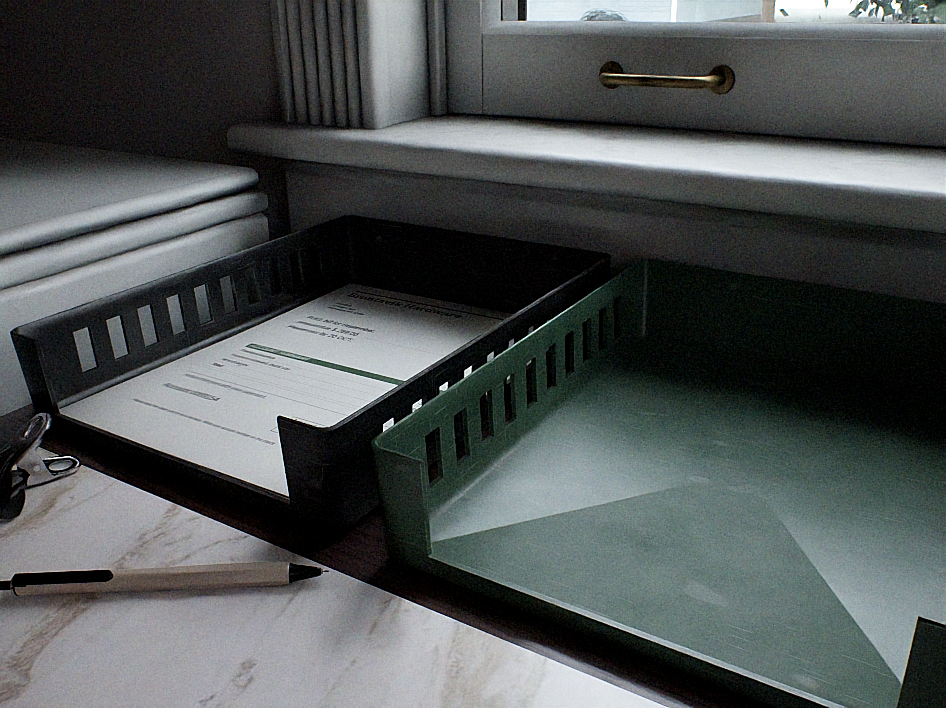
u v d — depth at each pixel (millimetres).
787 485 440
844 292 543
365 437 409
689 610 354
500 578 376
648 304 616
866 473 449
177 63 855
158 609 362
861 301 539
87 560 394
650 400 531
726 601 359
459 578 372
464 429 441
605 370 572
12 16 969
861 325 543
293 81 757
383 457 368
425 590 376
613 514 419
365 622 353
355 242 745
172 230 675
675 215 615
